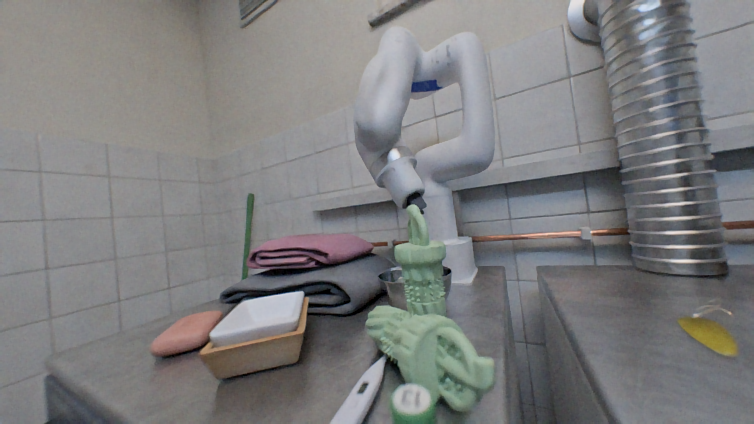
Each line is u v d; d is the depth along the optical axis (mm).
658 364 199
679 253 379
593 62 528
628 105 414
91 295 835
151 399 228
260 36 1049
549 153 570
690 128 370
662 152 385
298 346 253
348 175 842
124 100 972
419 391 130
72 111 848
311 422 180
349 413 166
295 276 438
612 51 430
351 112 829
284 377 238
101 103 914
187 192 1125
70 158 828
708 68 452
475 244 652
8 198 715
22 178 740
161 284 1004
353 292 369
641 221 413
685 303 293
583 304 321
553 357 426
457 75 462
